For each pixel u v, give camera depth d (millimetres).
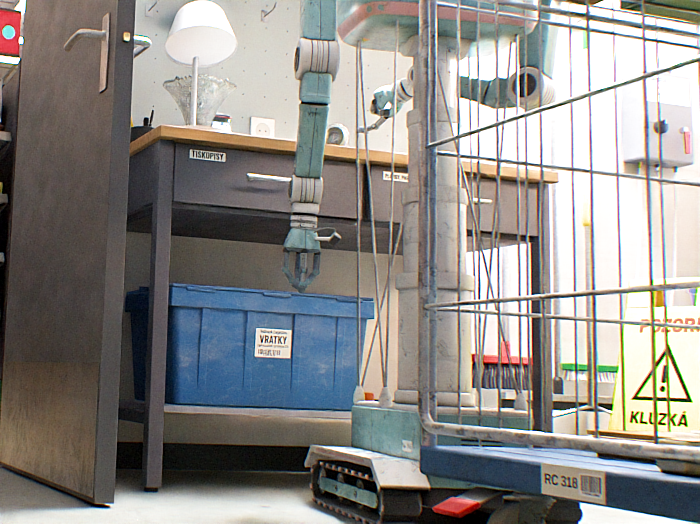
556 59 3932
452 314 2342
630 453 1293
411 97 2796
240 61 3462
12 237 3186
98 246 2401
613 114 3980
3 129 5586
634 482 1308
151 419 2640
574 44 3966
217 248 3425
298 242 2392
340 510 2348
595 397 1363
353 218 2887
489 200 2973
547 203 3084
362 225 2913
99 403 2300
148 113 3341
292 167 2848
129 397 3274
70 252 2604
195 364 2806
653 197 3987
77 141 2633
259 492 2735
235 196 2786
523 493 1698
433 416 1739
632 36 1977
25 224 3051
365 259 3584
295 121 3495
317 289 3515
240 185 2795
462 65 3802
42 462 2661
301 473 3365
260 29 3499
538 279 3046
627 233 3929
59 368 2596
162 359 2669
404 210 2452
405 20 2394
